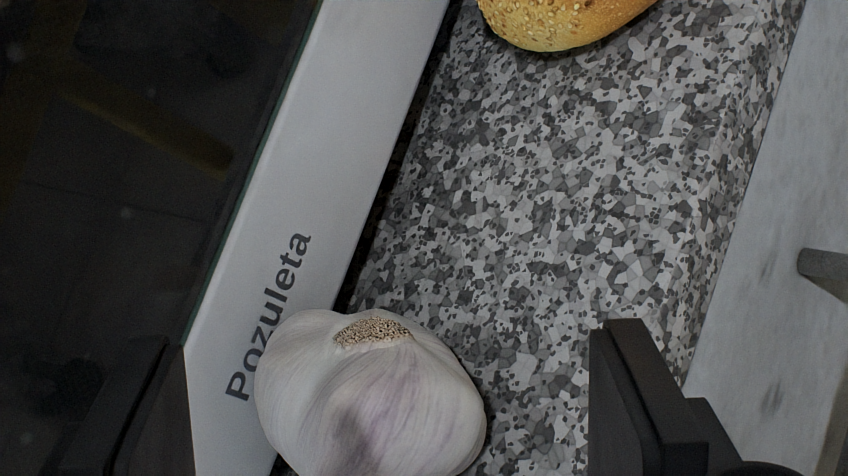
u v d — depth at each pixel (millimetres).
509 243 346
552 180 345
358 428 286
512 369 328
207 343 329
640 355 152
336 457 295
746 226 377
